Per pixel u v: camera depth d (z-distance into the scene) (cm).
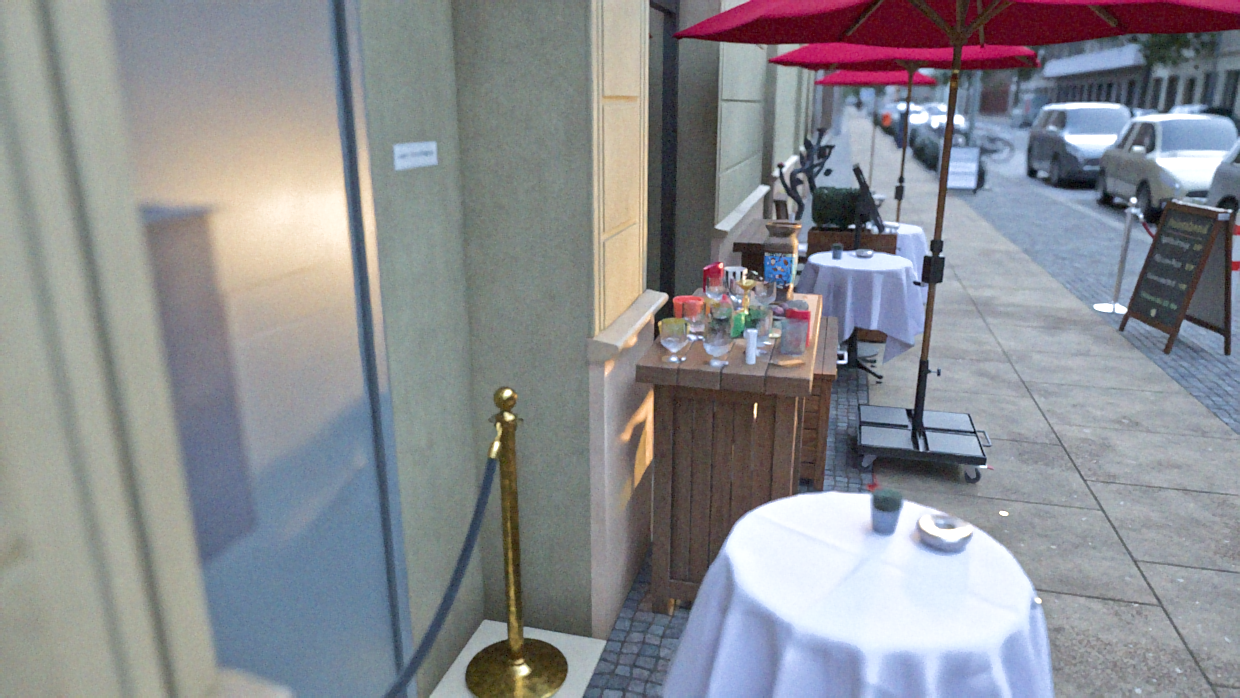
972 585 164.1
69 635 75.6
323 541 185.6
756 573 168.3
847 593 161.7
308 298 174.2
